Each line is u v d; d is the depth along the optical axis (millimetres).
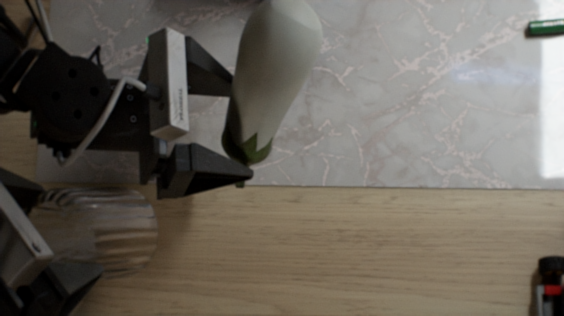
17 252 655
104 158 1176
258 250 1146
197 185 1067
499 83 1196
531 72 1199
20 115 1192
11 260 656
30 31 1221
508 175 1165
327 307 1127
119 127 1010
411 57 1206
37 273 673
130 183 1168
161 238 1151
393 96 1193
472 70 1201
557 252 1142
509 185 1162
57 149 1005
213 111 1190
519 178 1164
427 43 1211
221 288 1134
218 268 1141
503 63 1203
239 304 1129
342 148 1176
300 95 1194
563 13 1219
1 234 659
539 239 1146
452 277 1135
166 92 970
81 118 928
